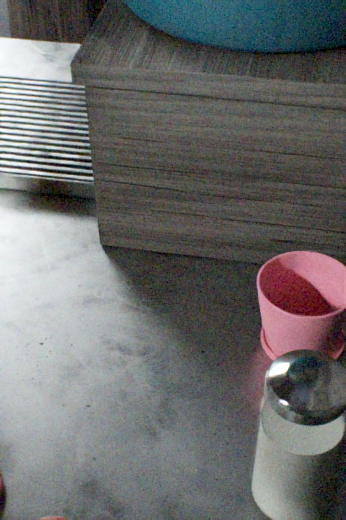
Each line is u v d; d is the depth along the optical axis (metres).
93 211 0.857
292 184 0.721
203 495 0.605
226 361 0.701
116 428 0.651
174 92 0.682
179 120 0.700
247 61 0.679
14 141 0.923
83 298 0.761
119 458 0.630
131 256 0.803
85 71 0.685
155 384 0.684
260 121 0.685
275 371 0.523
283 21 0.657
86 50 0.698
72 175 0.867
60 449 0.637
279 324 0.660
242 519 0.590
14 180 0.872
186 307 0.750
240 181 0.730
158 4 0.692
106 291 0.767
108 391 0.679
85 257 0.803
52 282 0.778
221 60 0.681
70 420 0.658
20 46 1.129
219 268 0.788
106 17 0.743
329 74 0.661
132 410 0.664
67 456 0.633
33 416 0.661
